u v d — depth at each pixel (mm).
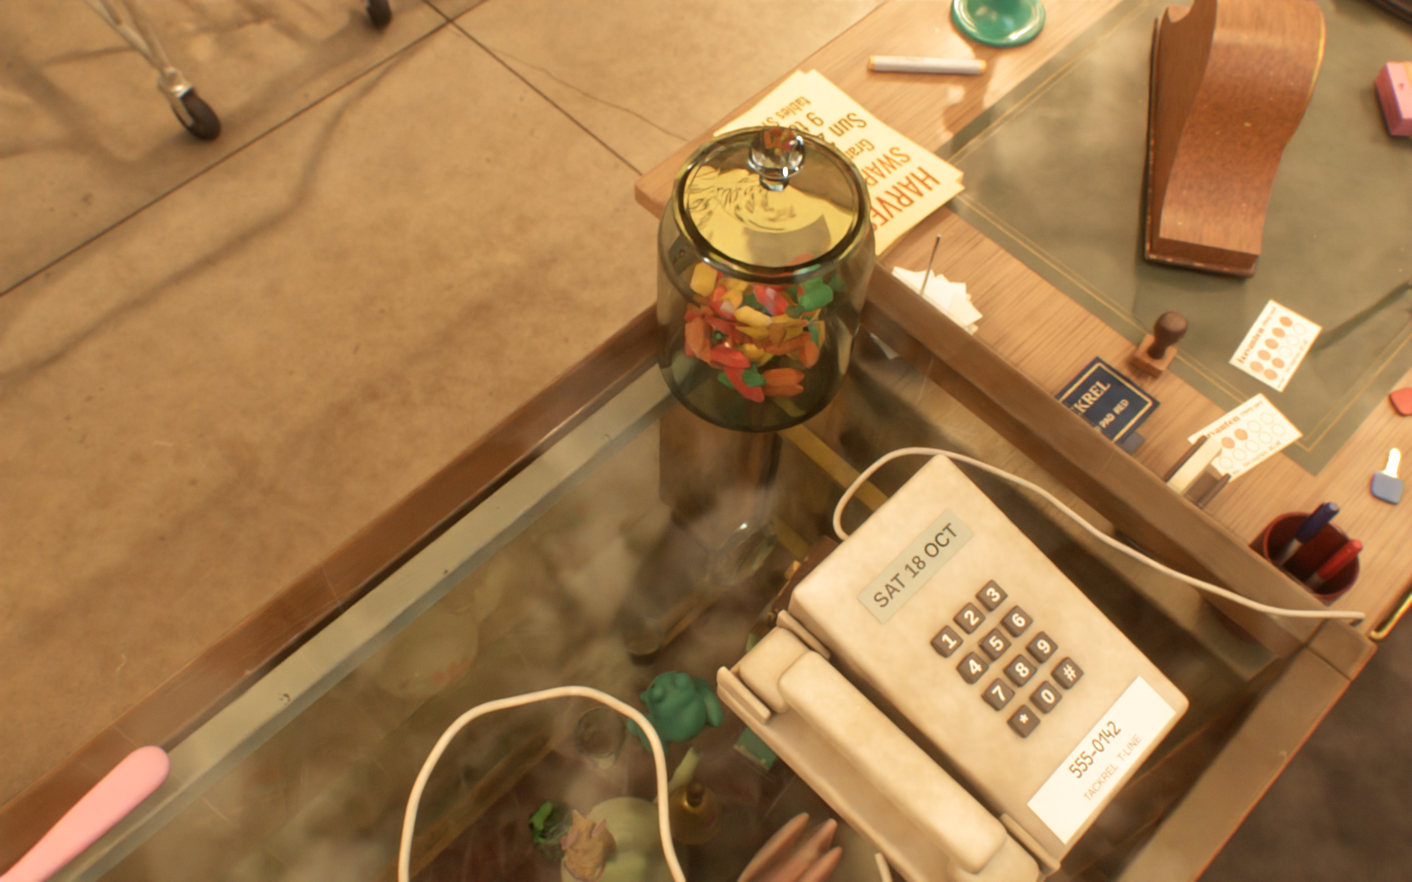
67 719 1727
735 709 763
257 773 1697
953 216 1234
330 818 1670
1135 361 1142
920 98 1312
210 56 2360
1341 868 1668
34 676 1756
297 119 2287
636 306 2099
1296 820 1698
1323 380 1148
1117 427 1098
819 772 735
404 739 1726
